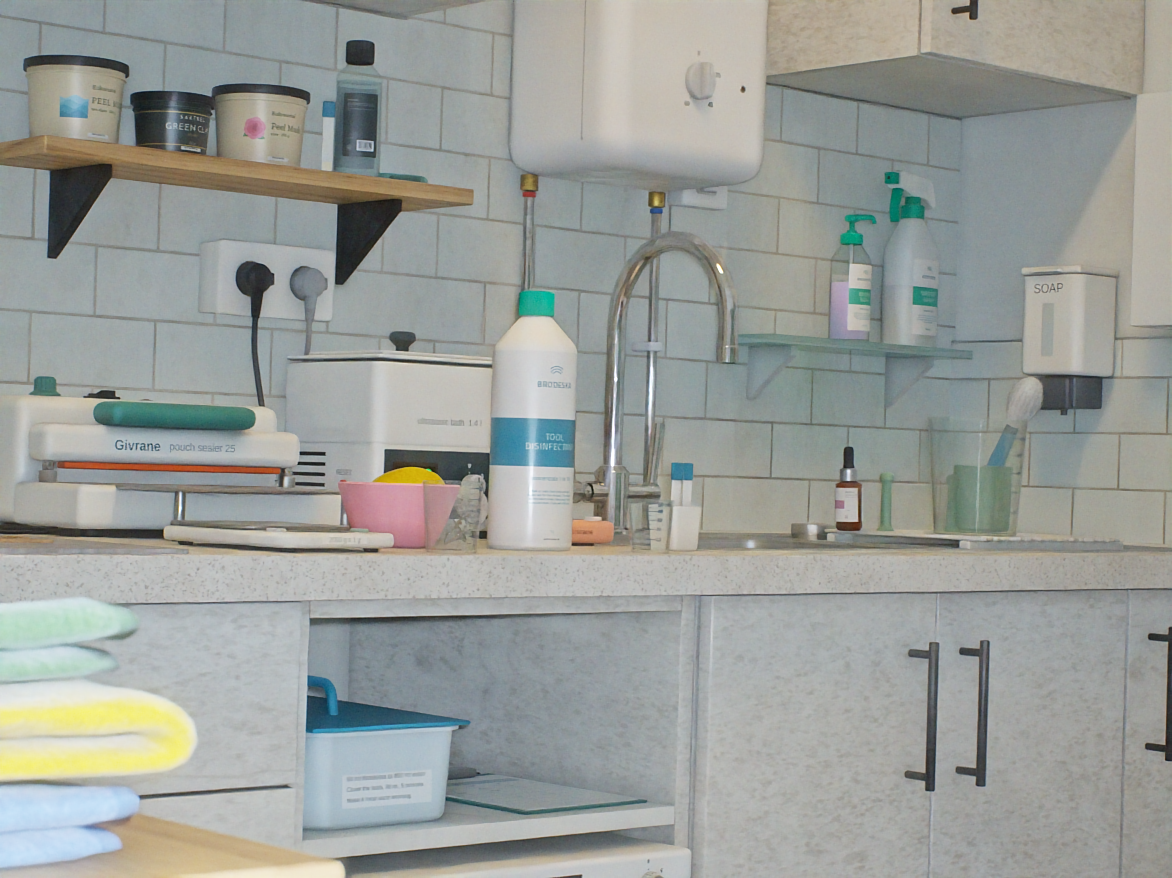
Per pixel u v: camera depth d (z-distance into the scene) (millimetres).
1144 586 2817
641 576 2294
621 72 2801
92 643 1932
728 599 2400
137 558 1934
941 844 2616
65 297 2556
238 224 2697
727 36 2907
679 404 3144
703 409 3173
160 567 1948
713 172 2912
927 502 3468
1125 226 3288
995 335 3449
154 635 1969
